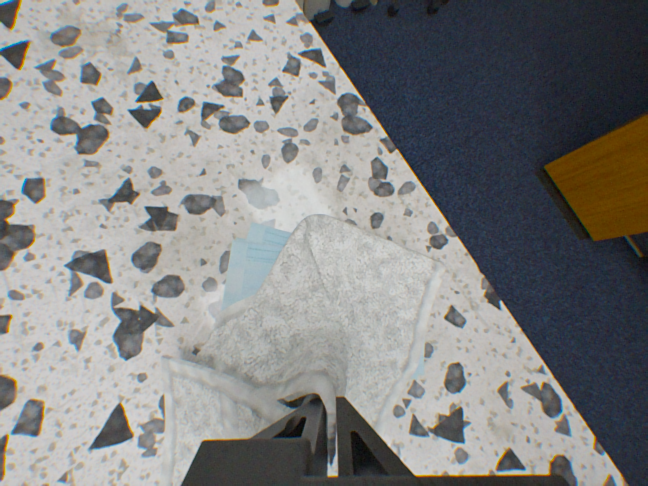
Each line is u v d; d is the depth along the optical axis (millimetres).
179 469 168
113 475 178
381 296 201
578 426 224
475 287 237
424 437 207
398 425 206
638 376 1130
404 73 1293
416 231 241
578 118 1377
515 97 1351
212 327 203
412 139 1224
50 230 203
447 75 1324
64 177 212
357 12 1332
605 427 1068
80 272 199
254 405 127
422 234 241
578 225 1208
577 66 1451
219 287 210
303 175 238
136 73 237
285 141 242
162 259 209
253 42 259
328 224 194
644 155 912
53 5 240
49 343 188
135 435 184
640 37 1563
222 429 152
